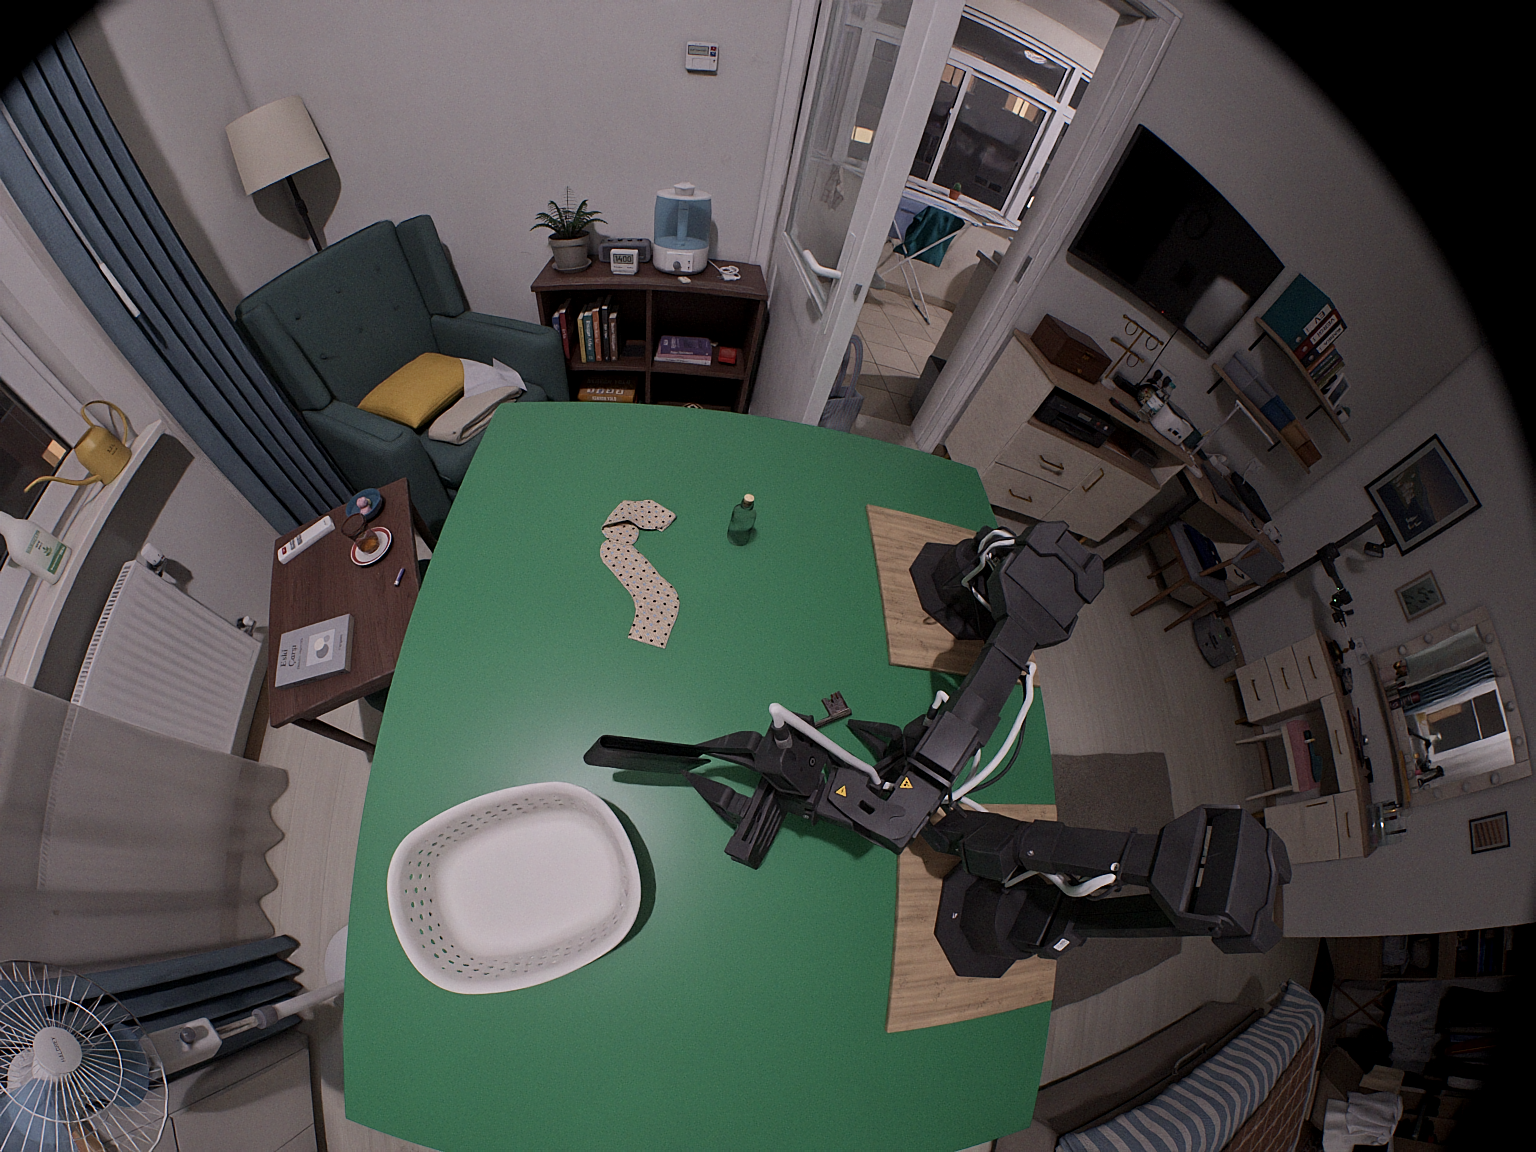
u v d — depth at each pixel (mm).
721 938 533
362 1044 454
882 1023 496
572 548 701
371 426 955
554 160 773
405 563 858
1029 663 334
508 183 832
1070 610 334
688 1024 496
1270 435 828
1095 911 333
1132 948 1128
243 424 715
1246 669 1398
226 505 988
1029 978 499
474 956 491
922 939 523
